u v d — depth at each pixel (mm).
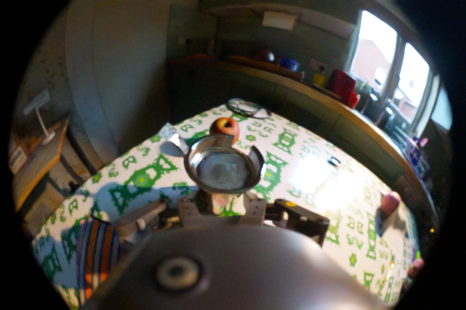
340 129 468
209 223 69
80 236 64
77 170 499
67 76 200
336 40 488
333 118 463
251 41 897
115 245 86
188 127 299
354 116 364
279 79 496
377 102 529
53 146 144
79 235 64
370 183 249
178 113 1176
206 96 861
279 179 222
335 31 422
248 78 615
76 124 412
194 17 688
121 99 683
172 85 1000
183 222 53
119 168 176
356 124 371
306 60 750
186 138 267
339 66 605
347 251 113
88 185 129
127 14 282
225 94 755
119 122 758
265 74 519
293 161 265
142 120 956
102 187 139
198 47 975
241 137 300
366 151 408
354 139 436
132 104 793
